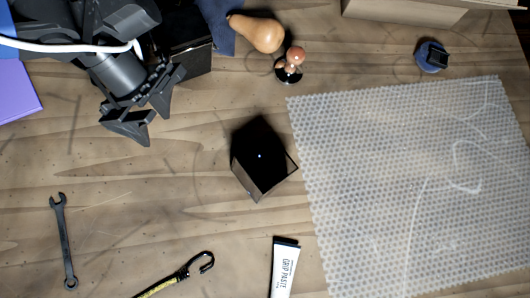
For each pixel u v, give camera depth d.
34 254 0.689
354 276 0.778
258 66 0.898
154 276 0.712
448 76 0.988
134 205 0.747
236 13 0.933
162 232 0.740
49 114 0.775
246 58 0.899
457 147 0.923
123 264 0.710
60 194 0.725
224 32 0.910
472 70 1.009
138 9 0.547
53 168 0.743
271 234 0.776
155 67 0.631
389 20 1.002
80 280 0.689
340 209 0.819
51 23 0.489
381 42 0.985
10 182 0.721
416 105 0.941
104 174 0.756
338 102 0.905
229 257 0.747
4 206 0.706
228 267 0.741
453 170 0.900
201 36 0.731
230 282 0.733
